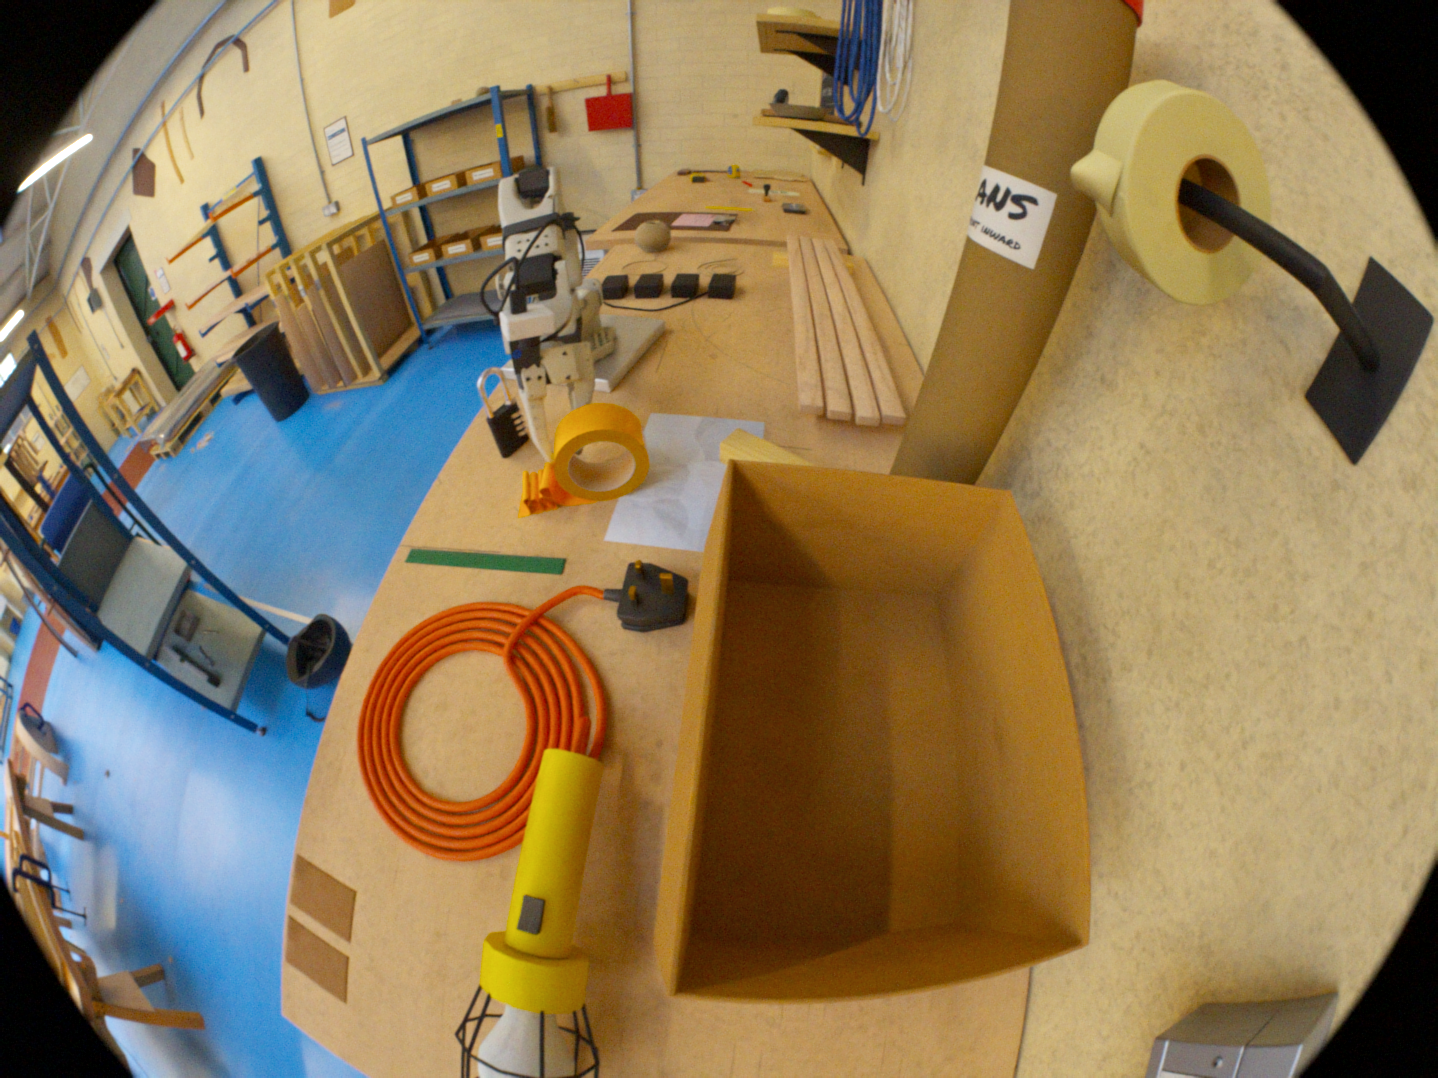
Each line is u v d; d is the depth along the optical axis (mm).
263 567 1420
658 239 796
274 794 889
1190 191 63
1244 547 112
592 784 234
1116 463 213
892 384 471
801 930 212
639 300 676
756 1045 165
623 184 1948
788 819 256
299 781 938
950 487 252
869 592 354
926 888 221
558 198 329
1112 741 190
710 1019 178
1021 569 228
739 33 1203
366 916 190
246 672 960
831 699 303
